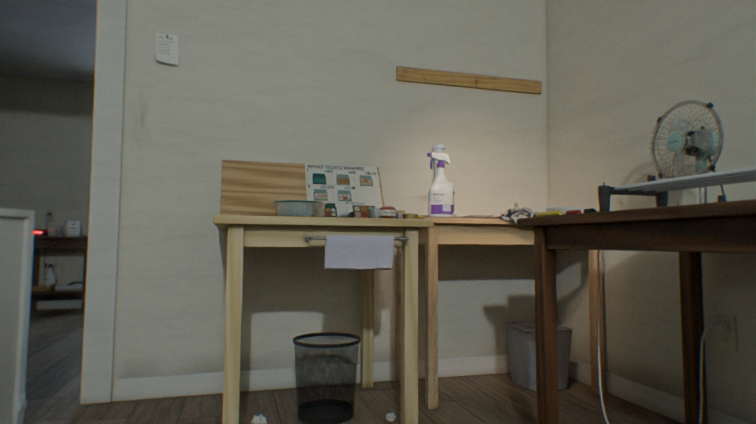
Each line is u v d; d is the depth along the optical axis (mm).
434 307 2085
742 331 1727
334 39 2506
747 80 1732
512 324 2535
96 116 2179
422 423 1891
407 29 2615
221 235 2305
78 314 4690
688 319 1802
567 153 2632
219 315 2282
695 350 1781
